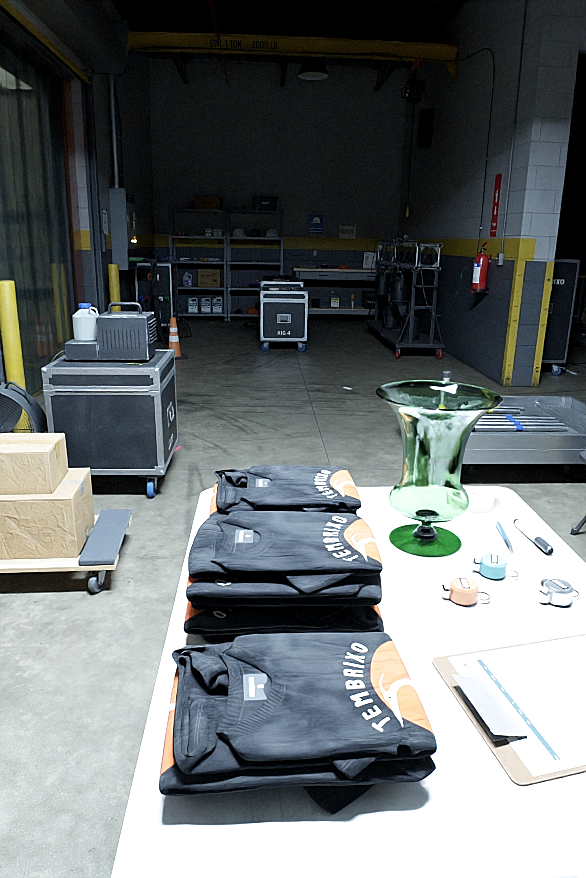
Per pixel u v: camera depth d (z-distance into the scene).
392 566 1.126
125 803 1.466
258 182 10.216
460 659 0.866
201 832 0.602
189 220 10.335
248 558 0.917
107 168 7.166
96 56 5.564
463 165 7.174
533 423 3.721
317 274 10.157
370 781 0.627
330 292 10.843
